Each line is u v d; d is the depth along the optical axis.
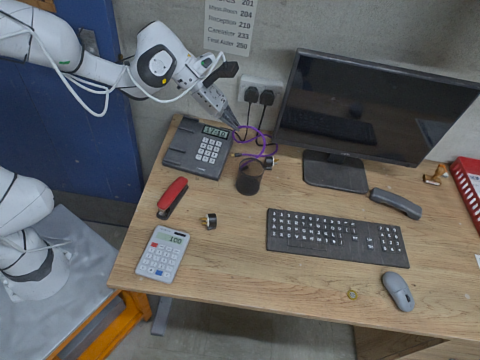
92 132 1.128
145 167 1.477
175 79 0.847
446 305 0.856
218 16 0.908
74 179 1.363
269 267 0.849
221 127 1.160
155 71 0.753
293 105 0.910
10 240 0.673
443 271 0.925
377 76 0.814
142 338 1.339
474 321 0.838
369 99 0.869
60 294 0.895
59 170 1.324
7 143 1.224
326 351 1.416
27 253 0.742
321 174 1.090
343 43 0.935
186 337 1.367
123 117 1.057
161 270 0.785
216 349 1.354
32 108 1.069
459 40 0.895
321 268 0.871
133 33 0.977
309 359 1.384
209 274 0.811
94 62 0.771
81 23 0.820
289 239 0.901
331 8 0.864
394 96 0.854
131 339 1.330
